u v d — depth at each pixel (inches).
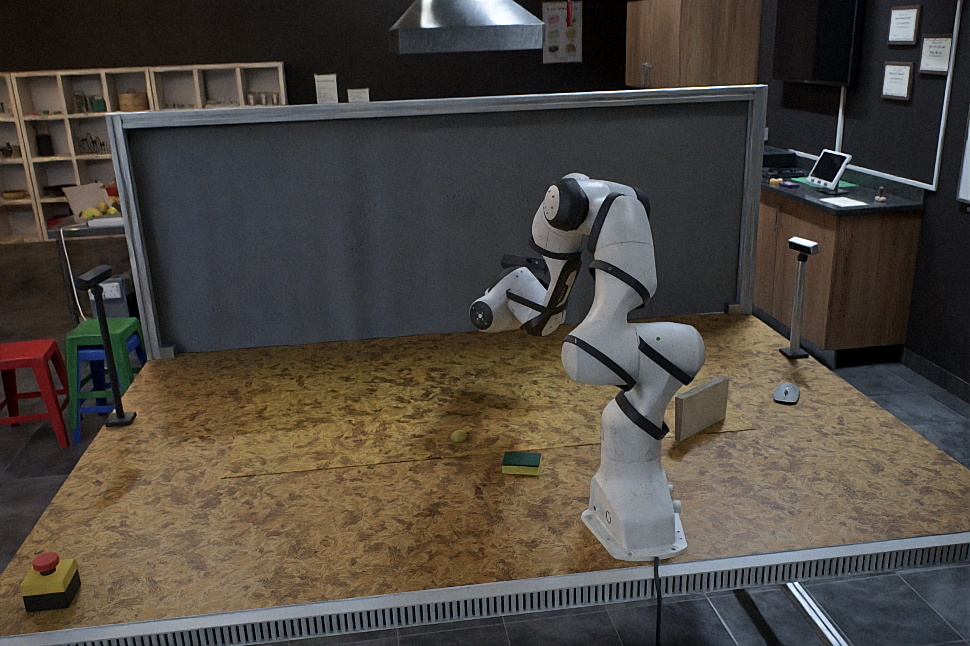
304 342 103.72
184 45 330.98
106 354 81.45
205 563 60.58
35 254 313.40
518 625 107.99
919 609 108.31
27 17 320.02
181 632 54.19
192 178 95.95
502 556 60.17
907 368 183.24
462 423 80.78
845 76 192.71
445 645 104.91
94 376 170.20
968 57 158.39
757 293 210.75
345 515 66.06
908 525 62.15
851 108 197.25
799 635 104.47
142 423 83.45
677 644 103.68
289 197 98.11
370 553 61.07
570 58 353.96
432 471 72.27
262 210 98.31
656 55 254.48
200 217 97.37
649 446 60.82
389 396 87.44
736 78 241.58
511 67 351.76
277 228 99.12
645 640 104.55
